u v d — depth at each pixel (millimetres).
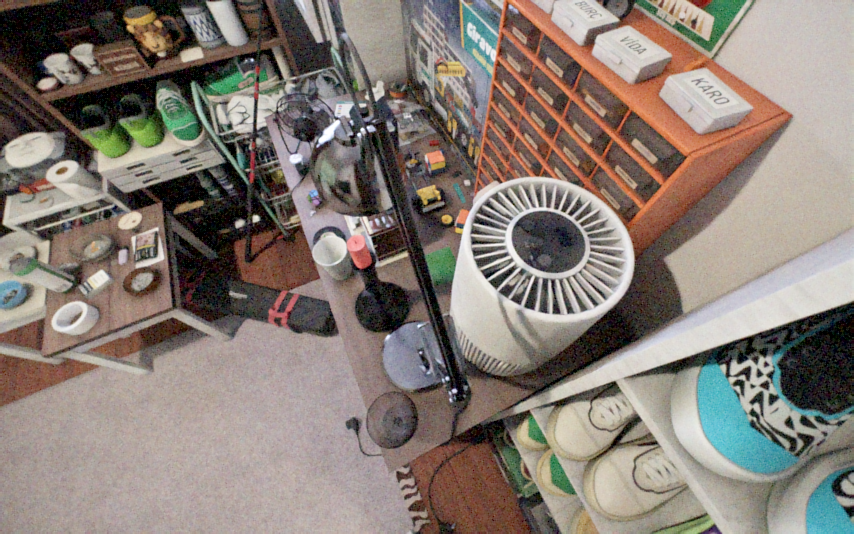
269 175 1626
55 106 1111
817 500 256
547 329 419
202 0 1107
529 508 1016
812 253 317
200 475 1262
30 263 1043
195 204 1513
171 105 1204
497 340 506
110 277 1192
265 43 1221
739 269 530
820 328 281
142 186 1285
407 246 284
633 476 551
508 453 1078
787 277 216
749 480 267
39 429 1331
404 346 752
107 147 1166
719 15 426
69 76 1071
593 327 809
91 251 1234
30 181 1218
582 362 769
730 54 435
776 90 407
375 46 1145
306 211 967
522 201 534
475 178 1000
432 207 938
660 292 693
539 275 427
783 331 295
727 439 264
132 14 1088
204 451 1300
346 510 1215
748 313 191
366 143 224
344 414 1367
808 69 376
